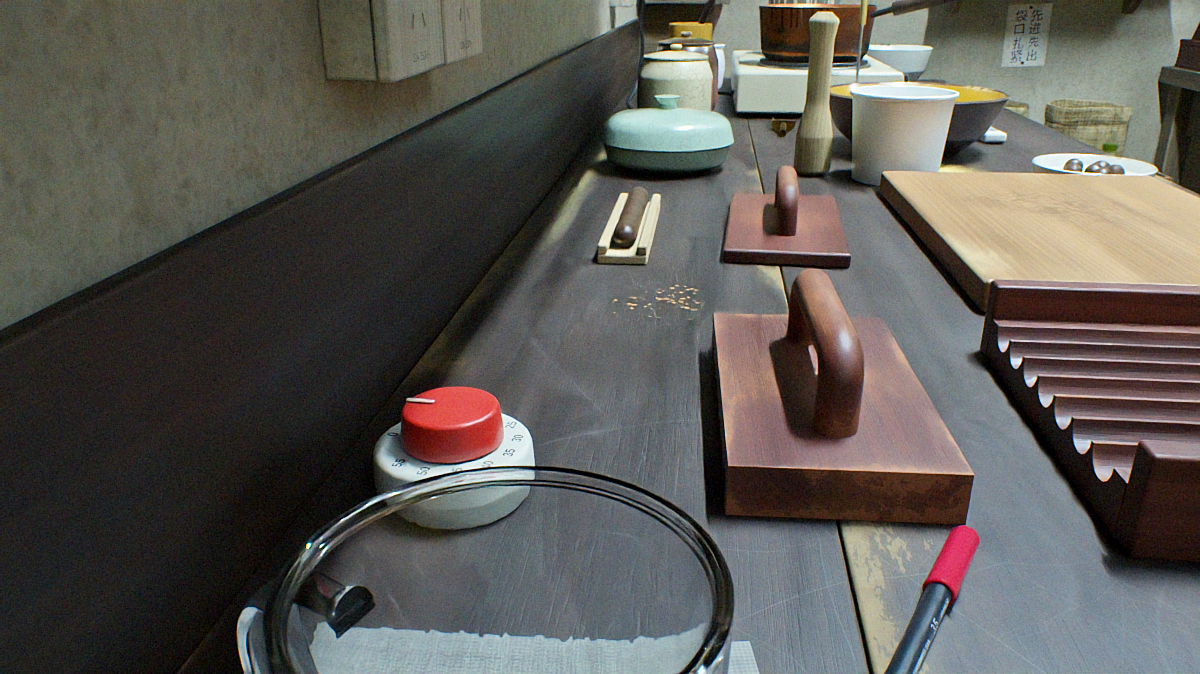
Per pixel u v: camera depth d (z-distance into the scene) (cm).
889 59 188.9
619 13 174.6
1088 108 245.5
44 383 23.6
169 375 29.2
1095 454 39.4
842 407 39.7
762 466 37.9
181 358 29.8
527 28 88.8
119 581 27.1
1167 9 254.5
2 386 22.2
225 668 30.2
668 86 121.8
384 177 47.9
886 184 93.4
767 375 46.6
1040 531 37.6
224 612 33.0
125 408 27.0
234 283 33.0
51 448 24.0
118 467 26.8
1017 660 30.5
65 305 24.7
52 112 25.1
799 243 74.2
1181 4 253.7
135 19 28.6
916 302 64.3
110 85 27.5
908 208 83.6
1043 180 91.3
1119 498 36.7
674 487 41.0
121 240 28.3
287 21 38.8
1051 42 261.0
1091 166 99.7
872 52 189.9
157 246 30.2
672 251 76.4
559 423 46.9
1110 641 31.4
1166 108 260.7
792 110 147.2
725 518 38.6
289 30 39.0
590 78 127.9
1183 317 52.4
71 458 24.8
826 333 40.6
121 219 28.3
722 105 164.5
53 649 24.4
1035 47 261.8
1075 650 31.0
